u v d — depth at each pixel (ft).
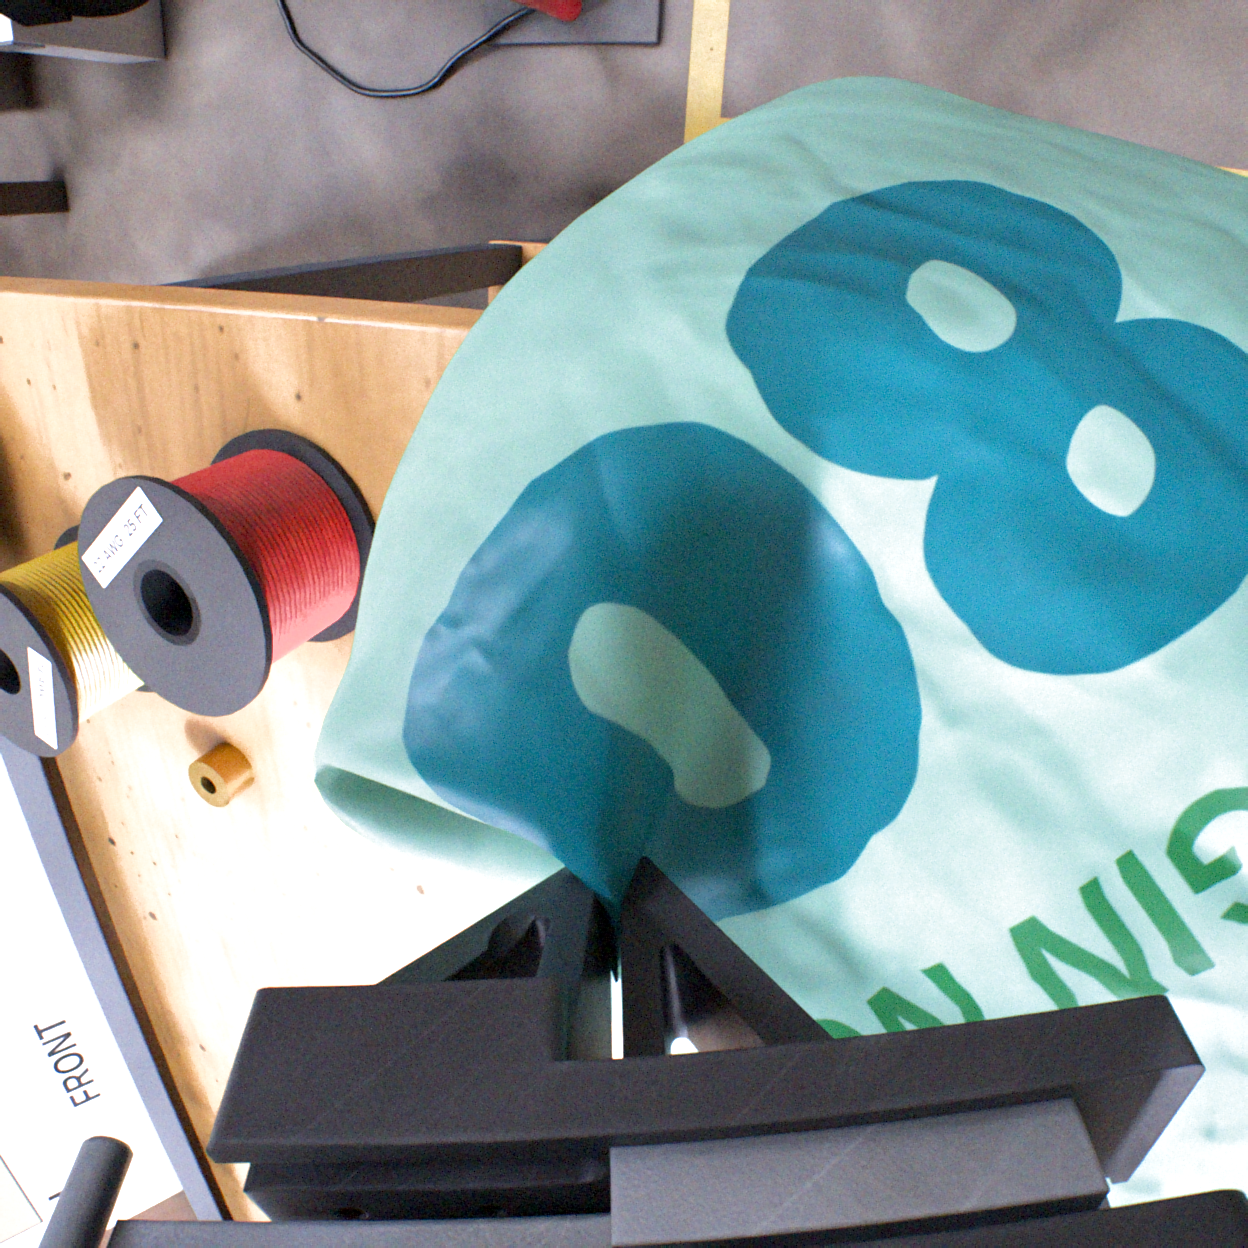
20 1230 1.255
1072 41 2.518
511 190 3.382
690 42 2.920
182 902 1.098
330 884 0.946
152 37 3.546
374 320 0.631
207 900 1.069
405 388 0.644
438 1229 0.226
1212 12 2.349
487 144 3.333
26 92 4.004
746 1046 0.344
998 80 2.642
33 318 0.756
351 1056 0.246
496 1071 0.240
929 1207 0.205
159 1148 1.383
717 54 2.907
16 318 0.765
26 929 1.088
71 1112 1.240
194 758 0.943
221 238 3.957
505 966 0.345
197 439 0.741
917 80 2.728
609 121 3.138
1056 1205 0.206
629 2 2.894
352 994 0.264
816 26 2.761
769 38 2.828
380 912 0.933
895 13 2.662
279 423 0.700
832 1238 0.208
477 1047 0.246
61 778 1.086
